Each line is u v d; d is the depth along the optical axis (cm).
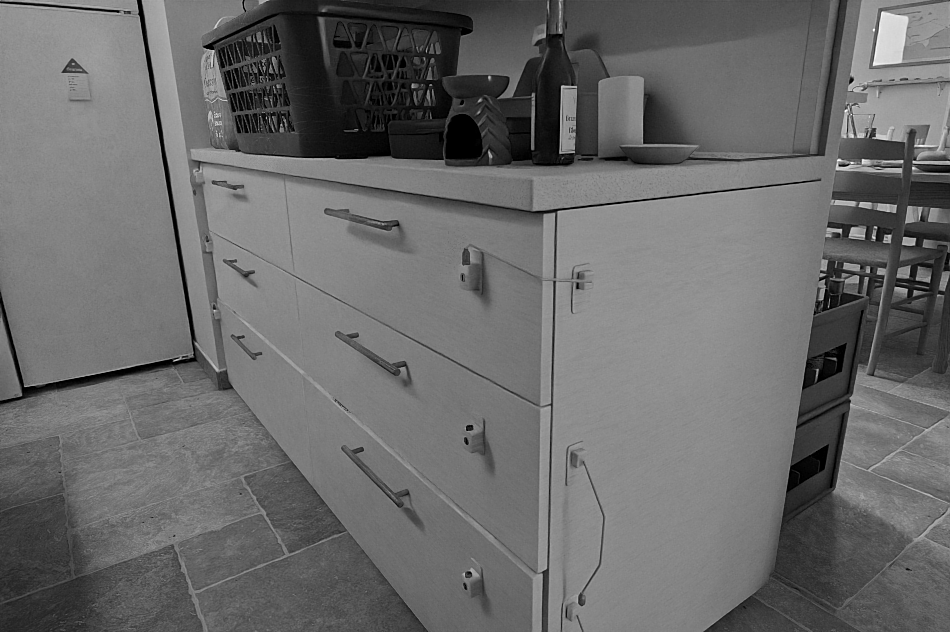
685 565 104.7
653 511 94.9
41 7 205.5
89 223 227.7
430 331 94.6
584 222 71.8
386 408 114.2
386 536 124.1
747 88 108.9
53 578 135.0
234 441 193.9
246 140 146.9
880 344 233.9
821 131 102.6
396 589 124.8
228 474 175.2
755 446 109.3
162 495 165.5
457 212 82.3
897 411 207.5
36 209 217.7
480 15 166.5
